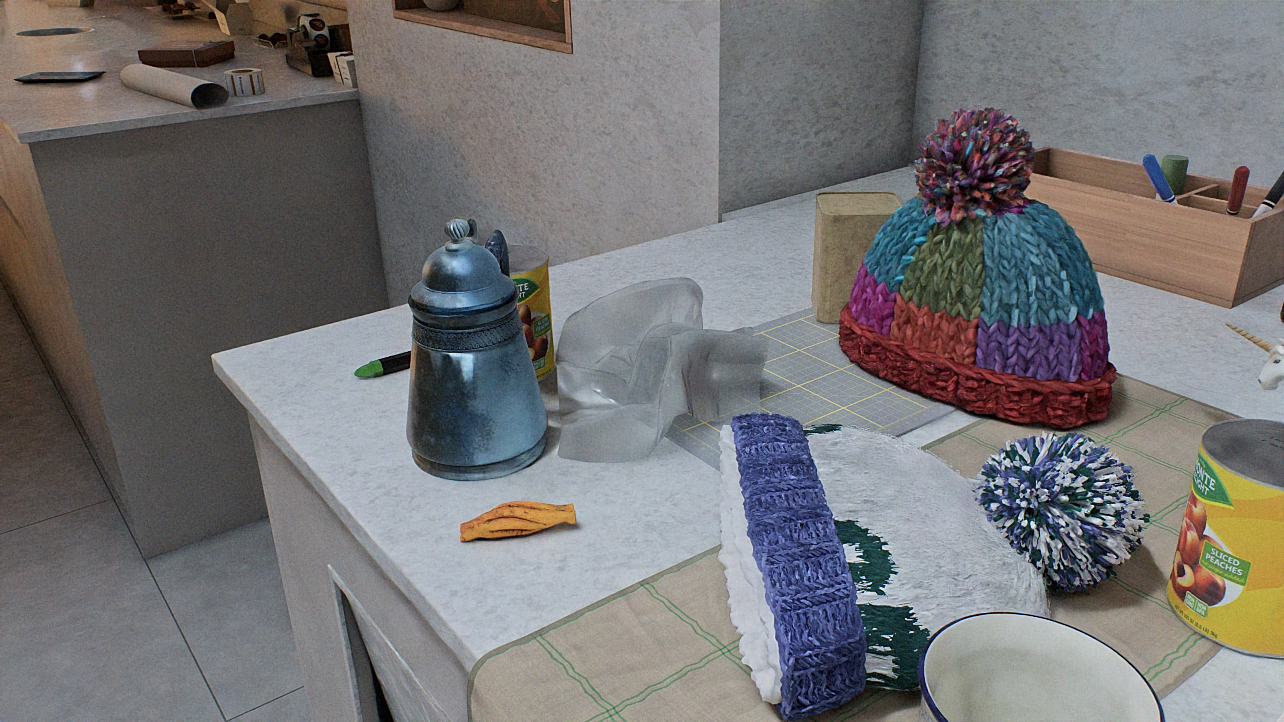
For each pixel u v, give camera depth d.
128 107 2.011
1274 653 0.544
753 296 1.033
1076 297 0.740
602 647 0.564
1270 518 0.516
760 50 1.244
